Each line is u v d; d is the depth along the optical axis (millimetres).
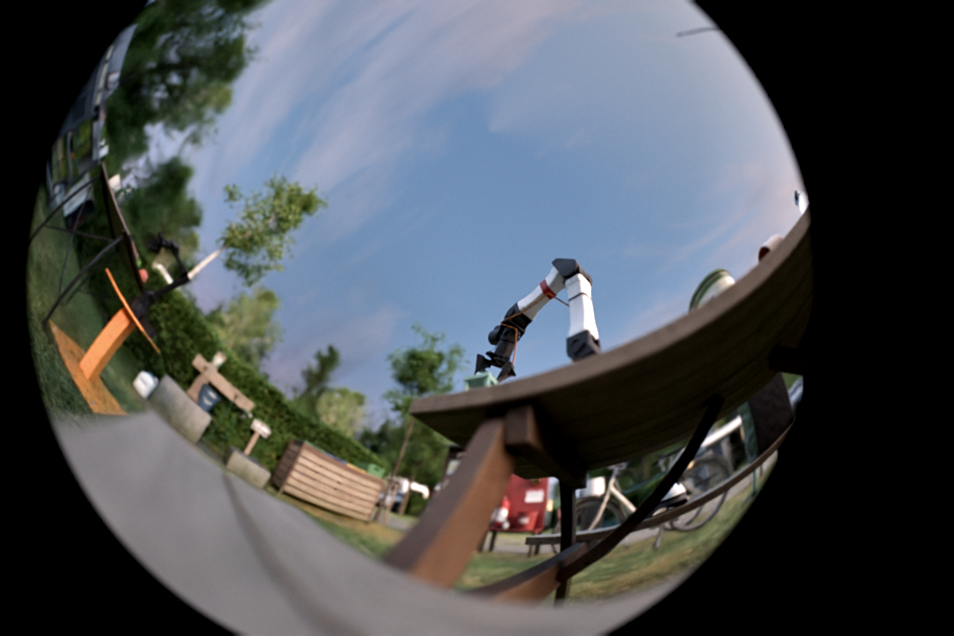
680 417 285
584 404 310
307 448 2425
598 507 1238
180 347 2097
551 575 167
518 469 606
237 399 2293
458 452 3624
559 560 218
